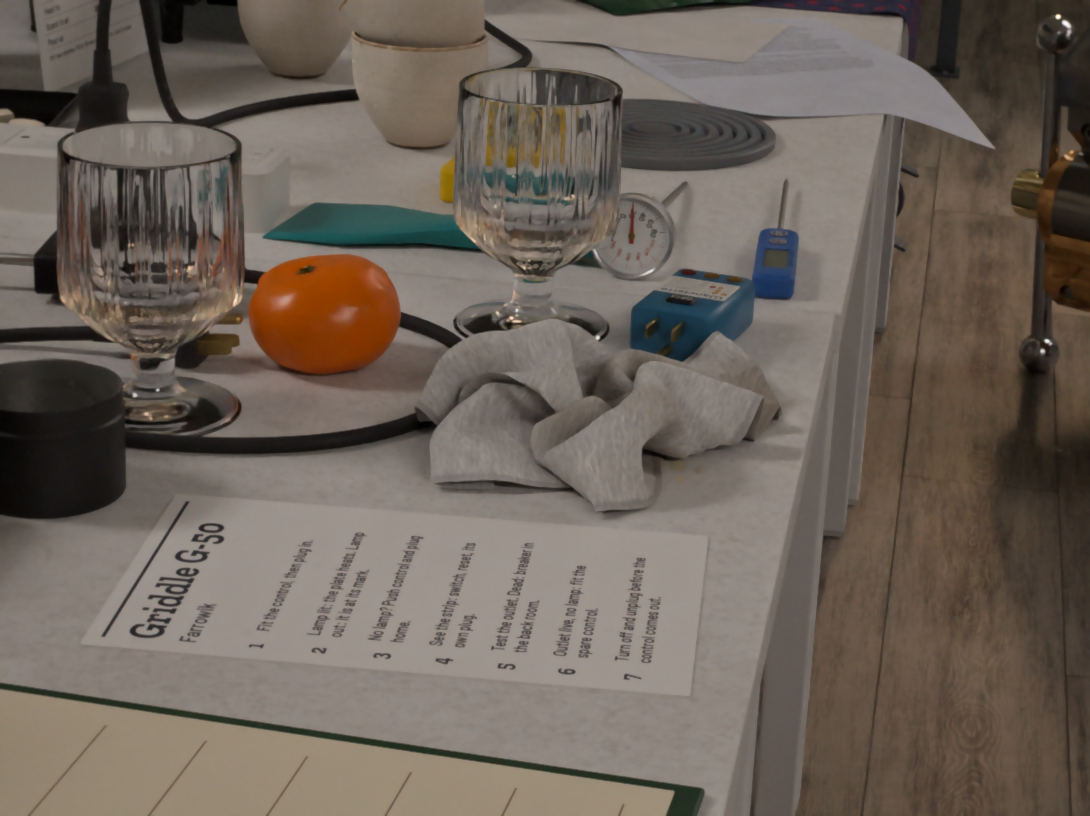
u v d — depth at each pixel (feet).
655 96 5.521
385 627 2.940
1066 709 8.127
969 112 15.852
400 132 4.972
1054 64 10.765
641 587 3.075
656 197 4.748
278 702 2.757
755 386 3.680
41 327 3.797
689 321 3.833
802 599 6.780
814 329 4.047
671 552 3.179
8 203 4.485
